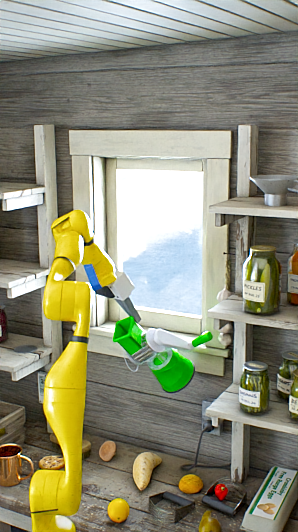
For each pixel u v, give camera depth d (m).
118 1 1.277
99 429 2.371
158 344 1.899
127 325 1.941
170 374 1.950
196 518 1.855
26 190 2.074
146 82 2.016
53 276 1.512
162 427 2.237
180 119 1.986
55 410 1.418
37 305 2.395
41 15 1.395
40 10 1.337
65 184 2.235
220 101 1.916
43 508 1.394
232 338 1.958
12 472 2.013
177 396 2.184
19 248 2.384
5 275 2.137
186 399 2.170
